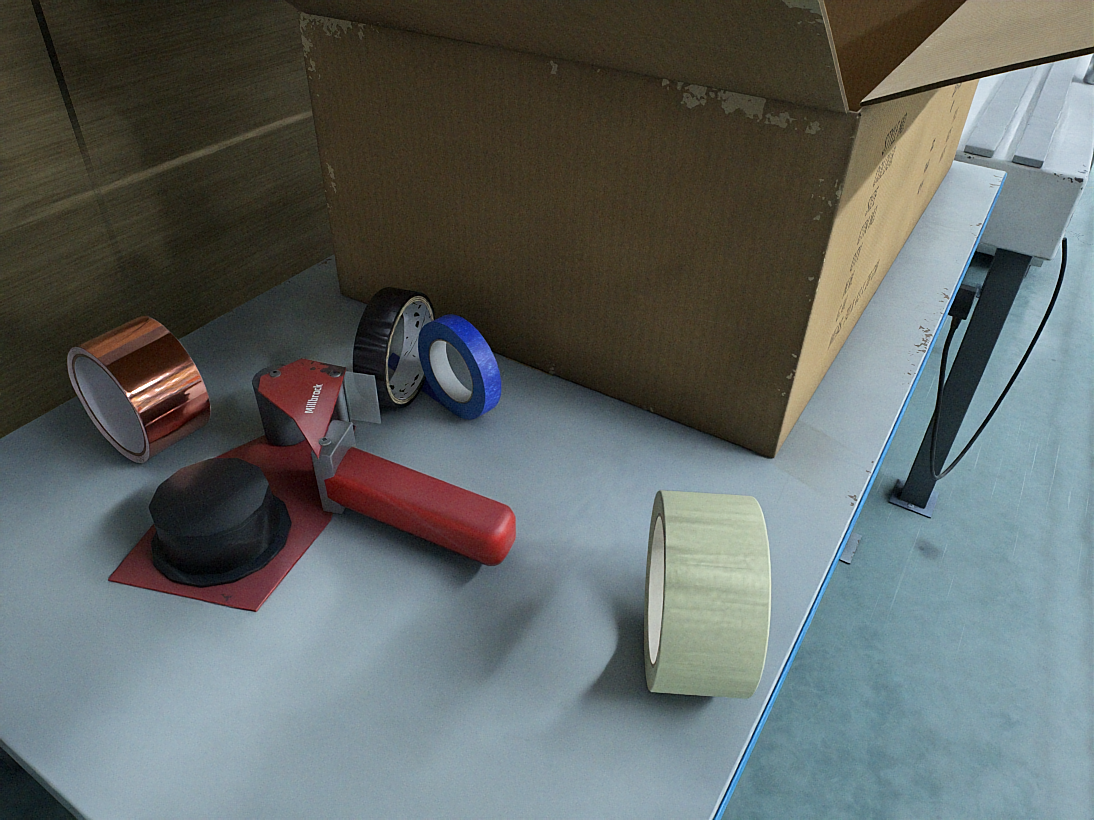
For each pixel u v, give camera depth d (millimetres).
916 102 586
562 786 393
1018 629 1319
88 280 945
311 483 557
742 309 535
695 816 382
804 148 457
